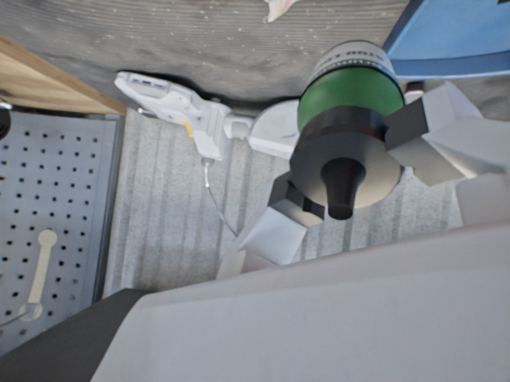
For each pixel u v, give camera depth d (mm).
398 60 275
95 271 616
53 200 684
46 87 498
